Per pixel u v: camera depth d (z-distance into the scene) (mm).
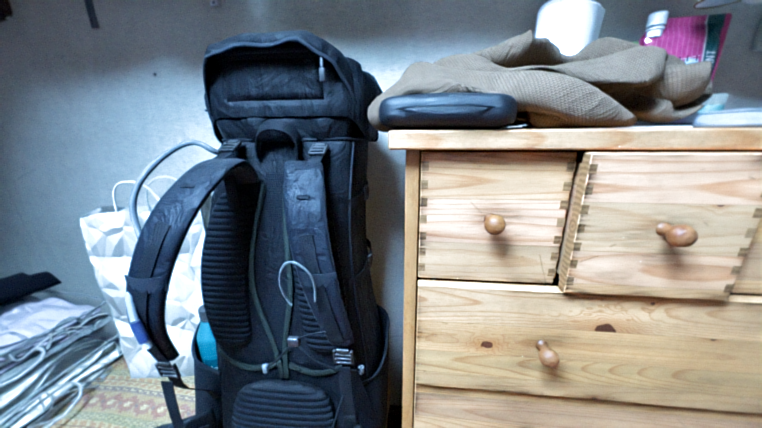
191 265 690
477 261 389
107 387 747
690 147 309
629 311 374
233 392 563
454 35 663
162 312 403
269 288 529
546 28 558
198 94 767
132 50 752
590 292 362
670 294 351
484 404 456
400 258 844
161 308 399
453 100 315
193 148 814
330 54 444
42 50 778
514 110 316
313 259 431
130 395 724
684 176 311
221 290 523
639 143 313
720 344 373
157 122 803
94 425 650
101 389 743
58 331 700
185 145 510
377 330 644
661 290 351
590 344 394
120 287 697
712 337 372
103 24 741
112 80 782
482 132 327
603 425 443
